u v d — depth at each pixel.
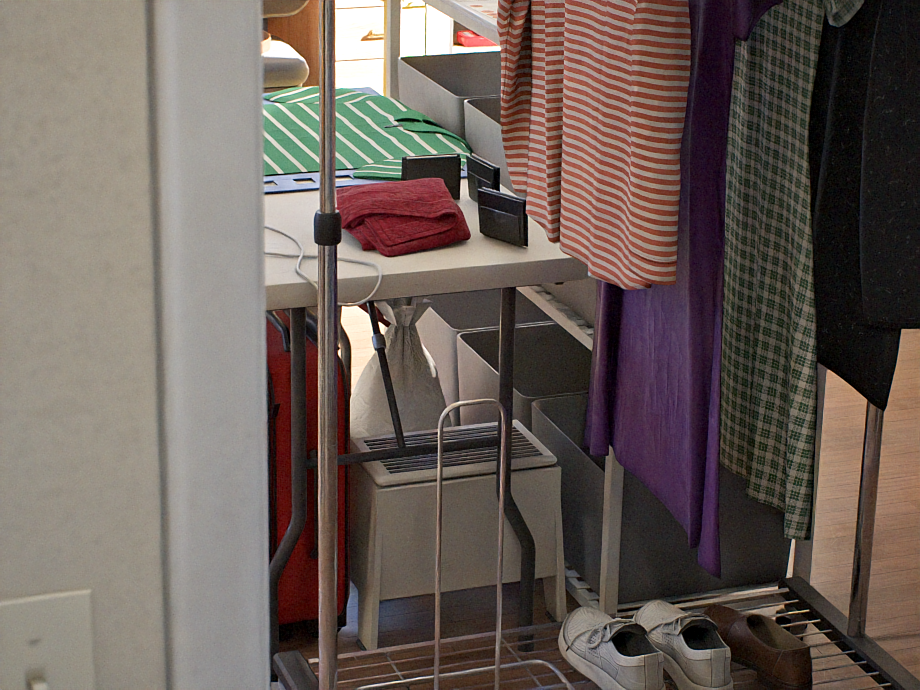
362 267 3.565
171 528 1.291
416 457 3.893
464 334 4.512
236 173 1.239
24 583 1.287
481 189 3.876
